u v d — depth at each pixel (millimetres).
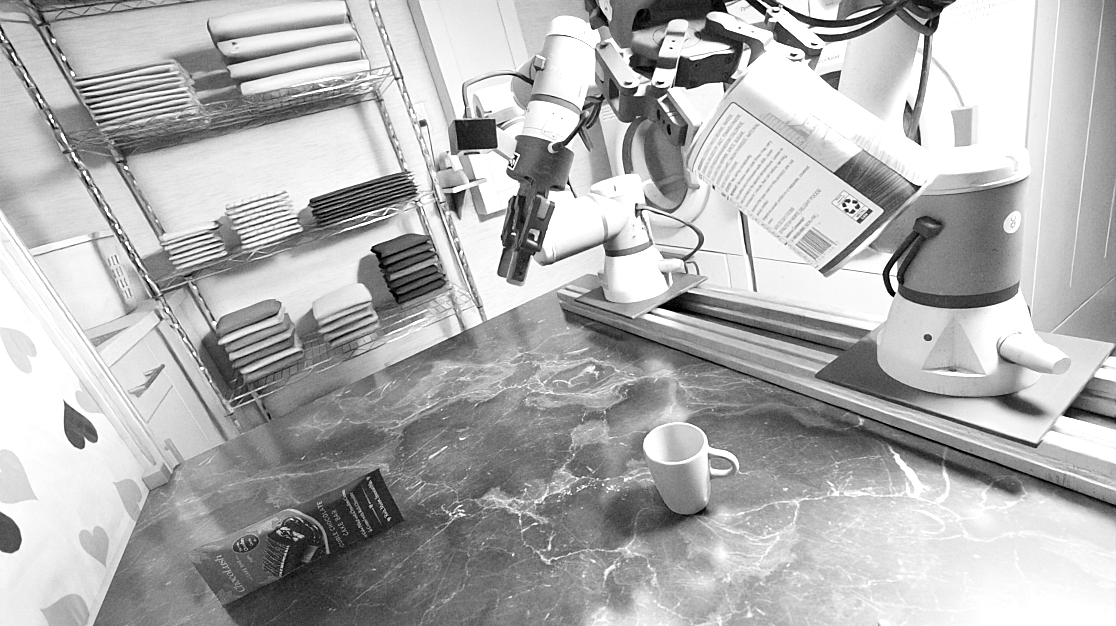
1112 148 1132
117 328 1266
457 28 1892
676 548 426
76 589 535
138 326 1256
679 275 907
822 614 345
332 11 1471
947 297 428
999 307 417
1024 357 399
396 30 1908
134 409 794
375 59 1894
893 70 477
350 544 543
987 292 413
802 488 449
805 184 235
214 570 494
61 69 1498
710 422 569
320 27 1478
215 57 1666
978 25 909
